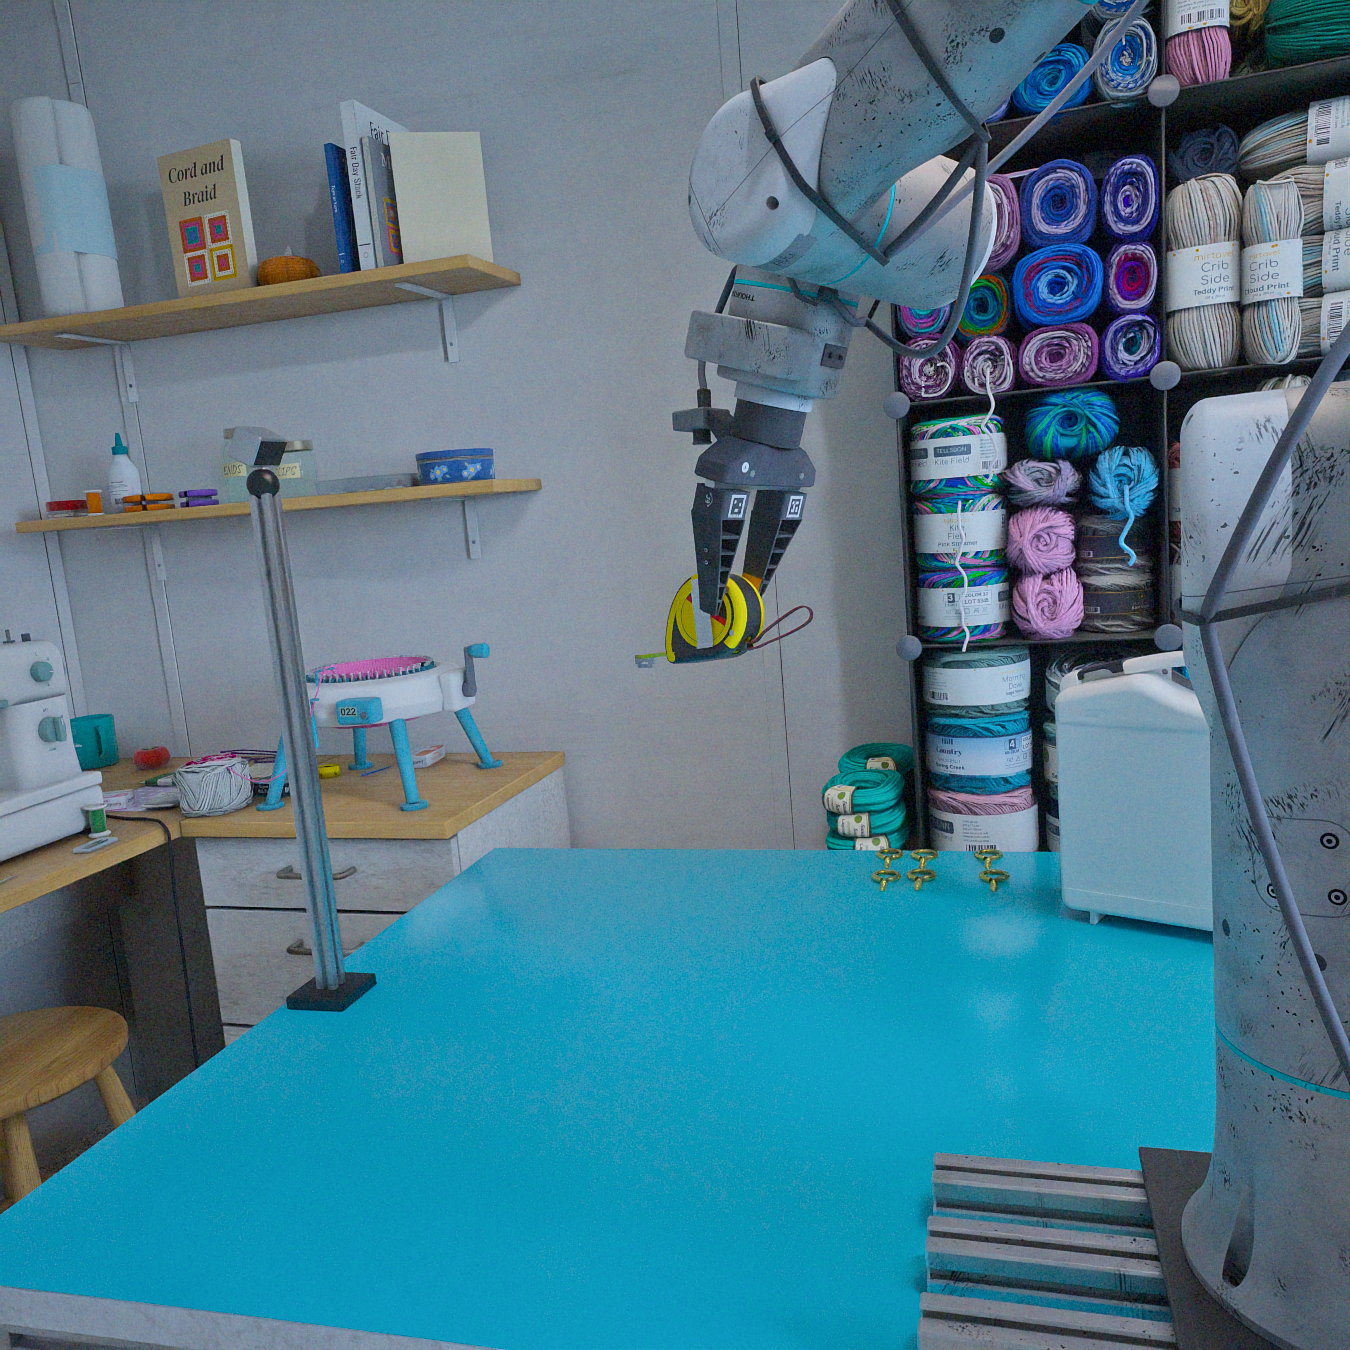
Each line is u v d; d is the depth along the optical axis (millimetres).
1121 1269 592
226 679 2260
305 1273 691
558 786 2023
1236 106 1373
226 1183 793
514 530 2022
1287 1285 530
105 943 2403
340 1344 644
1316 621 479
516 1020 1002
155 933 2368
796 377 855
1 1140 1822
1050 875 1246
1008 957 1046
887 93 644
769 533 966
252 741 2267
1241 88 1306
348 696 1725
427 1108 867
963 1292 617
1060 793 1100
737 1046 921
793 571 1886
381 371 2046
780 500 955
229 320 2047
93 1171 824
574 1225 712
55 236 1998
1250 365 1312
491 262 1869
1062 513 1427
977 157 682
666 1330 617
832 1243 675
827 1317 617
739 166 703
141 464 2226
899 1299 626
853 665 1883
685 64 1800
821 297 848
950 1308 574
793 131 671
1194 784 1022
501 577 2045
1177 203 1309
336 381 2076
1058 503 1419
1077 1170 675
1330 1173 514
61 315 2024
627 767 2036
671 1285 651
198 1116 887
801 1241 679
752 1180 742
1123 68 1300
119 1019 1775
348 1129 848
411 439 2051
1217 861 550
